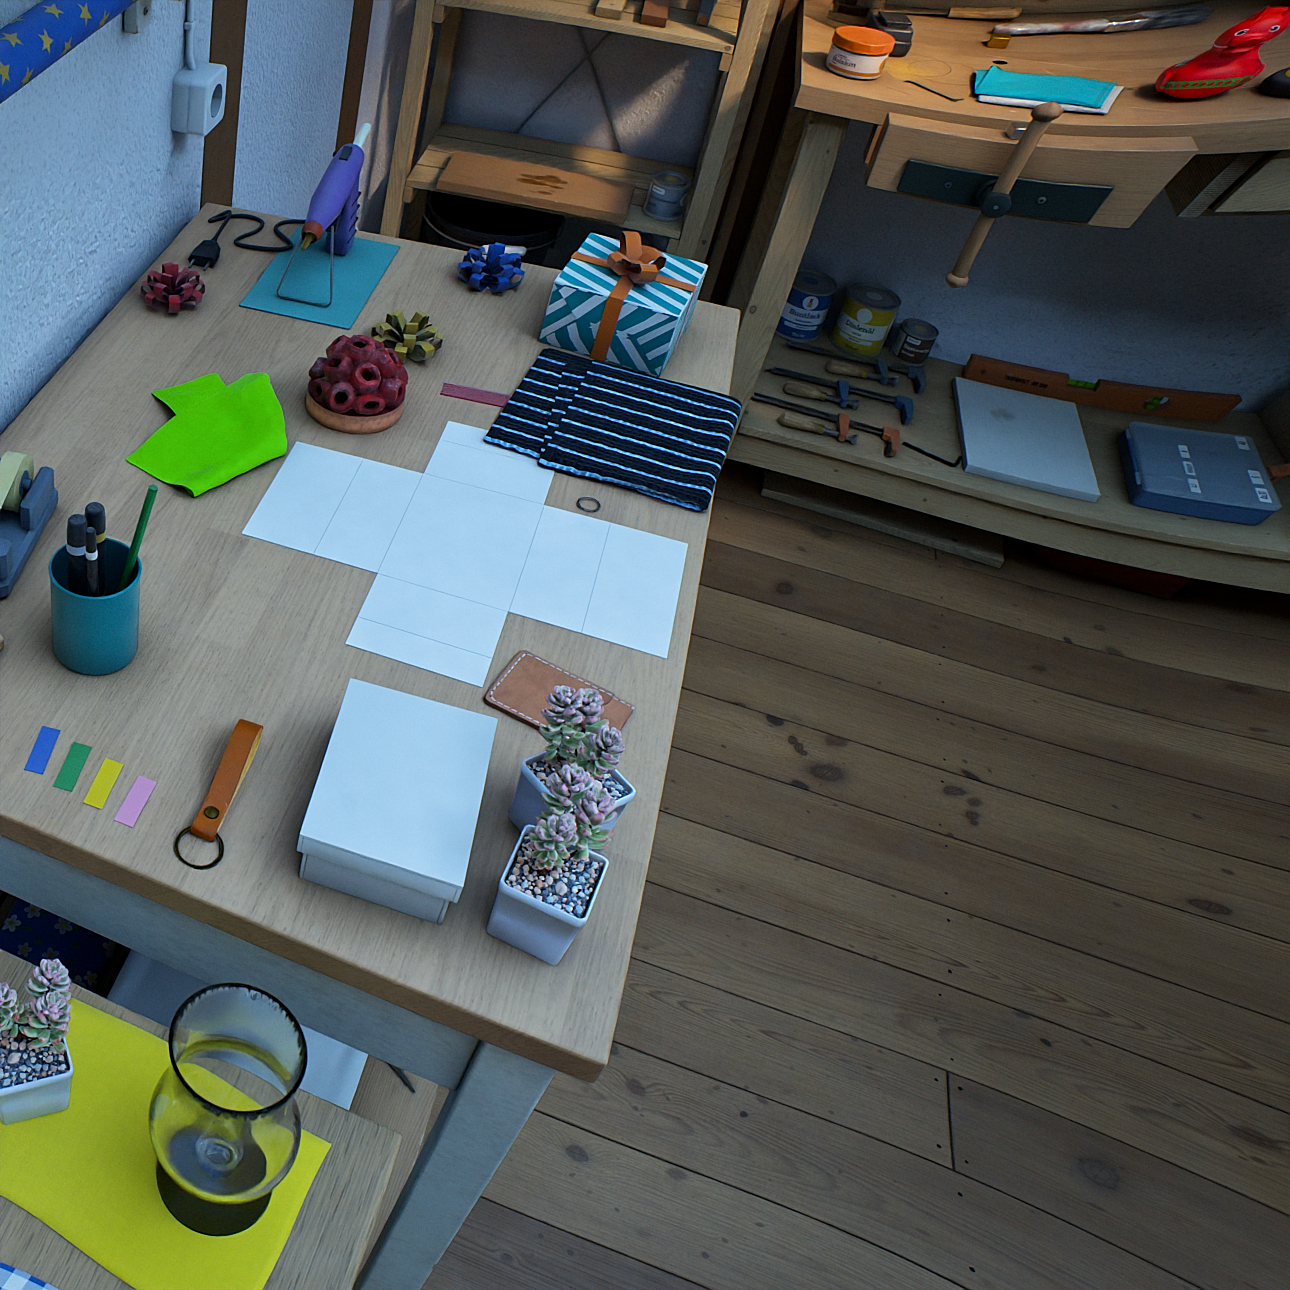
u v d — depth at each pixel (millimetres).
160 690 968
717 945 1703
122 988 1317
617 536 1078
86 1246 767
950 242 2293
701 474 1117
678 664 964
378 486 1144
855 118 1791
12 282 1197
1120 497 2049
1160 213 2120
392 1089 1421
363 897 819
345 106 2169
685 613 1005
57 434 1230
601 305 1250
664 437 1166
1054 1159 1456
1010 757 1907
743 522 2368
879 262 2387
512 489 1133
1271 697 1984
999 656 2071
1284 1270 1404
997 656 2072
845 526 2346
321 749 917
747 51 1996
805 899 1745
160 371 1307
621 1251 1405
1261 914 1699
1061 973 1628
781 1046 1580
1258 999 1612
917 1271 1366
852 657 2092
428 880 773
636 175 2426
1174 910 1698
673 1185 1458
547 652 980
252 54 1640
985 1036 1566
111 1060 858
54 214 1237
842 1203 1422
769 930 1713
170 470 1174
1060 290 2248
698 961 1686
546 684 949
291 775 900
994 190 1640
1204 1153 1474
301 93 1903
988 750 1920
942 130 1670
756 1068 1561
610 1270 1390
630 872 826
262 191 1869
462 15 2509
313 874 826
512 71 2531
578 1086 1566
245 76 1640
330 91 2054
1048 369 2340
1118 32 1899
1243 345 2194
